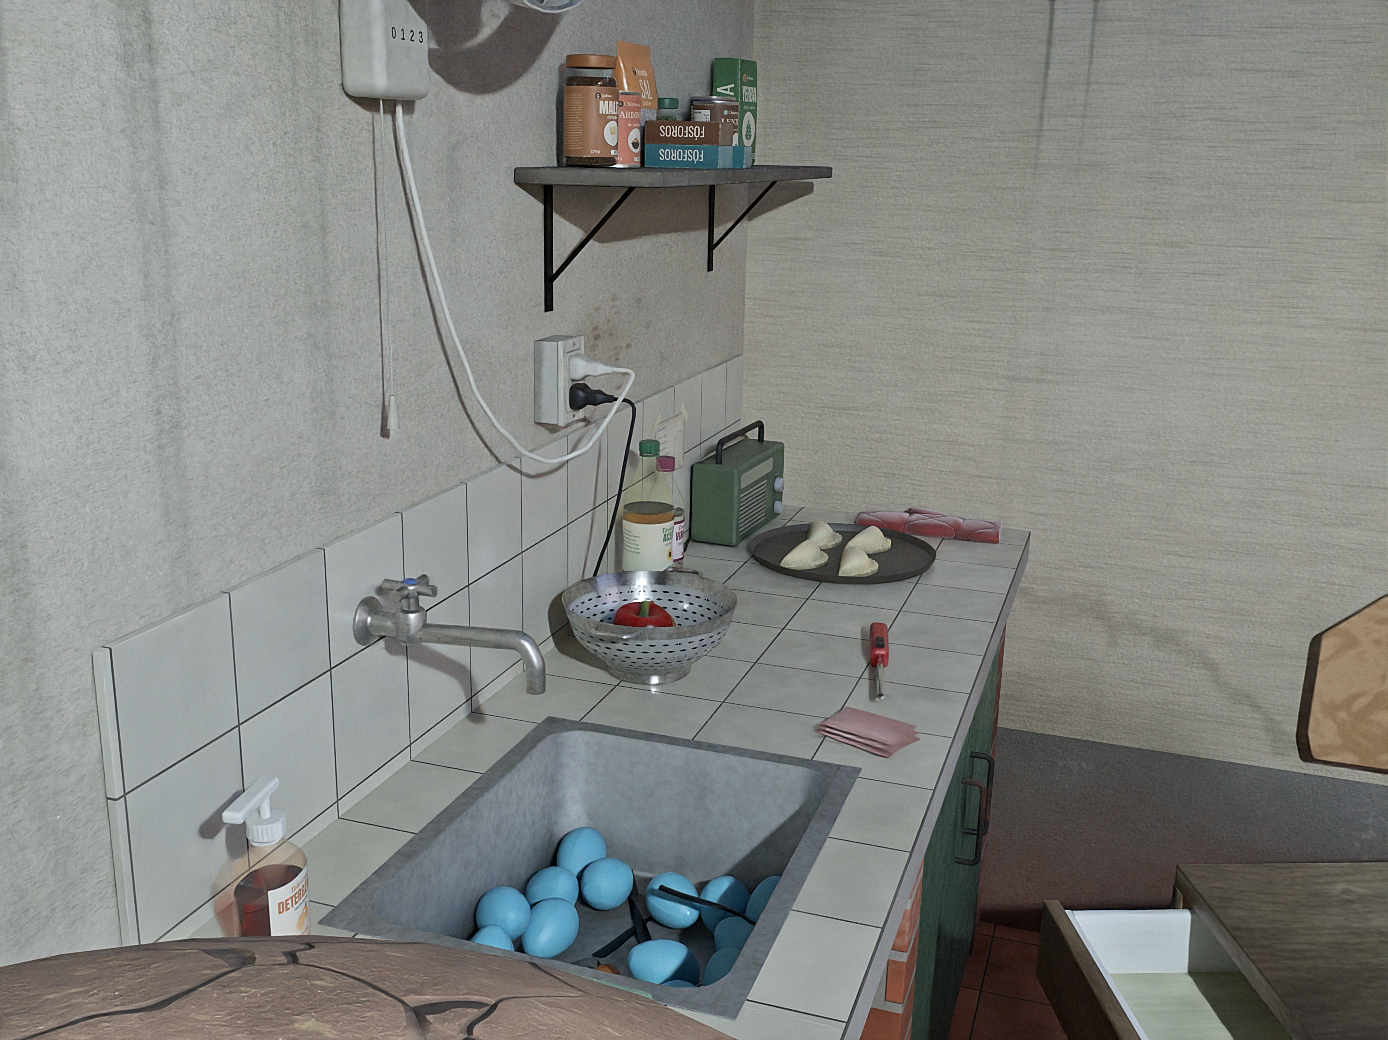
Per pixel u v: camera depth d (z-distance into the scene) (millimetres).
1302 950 1442
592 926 1560
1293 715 2552
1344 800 2559
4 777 1008
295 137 1260
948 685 1830
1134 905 2747
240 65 1176
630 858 1672
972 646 1977
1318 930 1480
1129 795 2694
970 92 2468
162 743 1155
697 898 1486
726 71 2324
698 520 2442
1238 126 2338
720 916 1517
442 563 1596
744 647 1953
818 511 2695
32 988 440
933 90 2488
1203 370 2454
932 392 2626
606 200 1979
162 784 1161
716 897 1530
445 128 1519
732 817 1615
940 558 2401
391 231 1435
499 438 1730
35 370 995
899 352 2628
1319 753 2484
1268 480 2464
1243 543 2505
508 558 1765
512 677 1816
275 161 1236
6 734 1005
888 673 1868
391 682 1512
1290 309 2382
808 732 1673
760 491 2509
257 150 1210
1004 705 2734
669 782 1634
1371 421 2384
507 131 1661
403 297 1472
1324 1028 1313
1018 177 2477
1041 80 2424
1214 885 1567
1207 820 2655
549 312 1833
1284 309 2385
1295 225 2347
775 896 1300
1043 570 2640
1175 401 2483
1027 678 2704
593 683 1810
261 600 1267
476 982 479
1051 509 2606
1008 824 2794
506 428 1746
